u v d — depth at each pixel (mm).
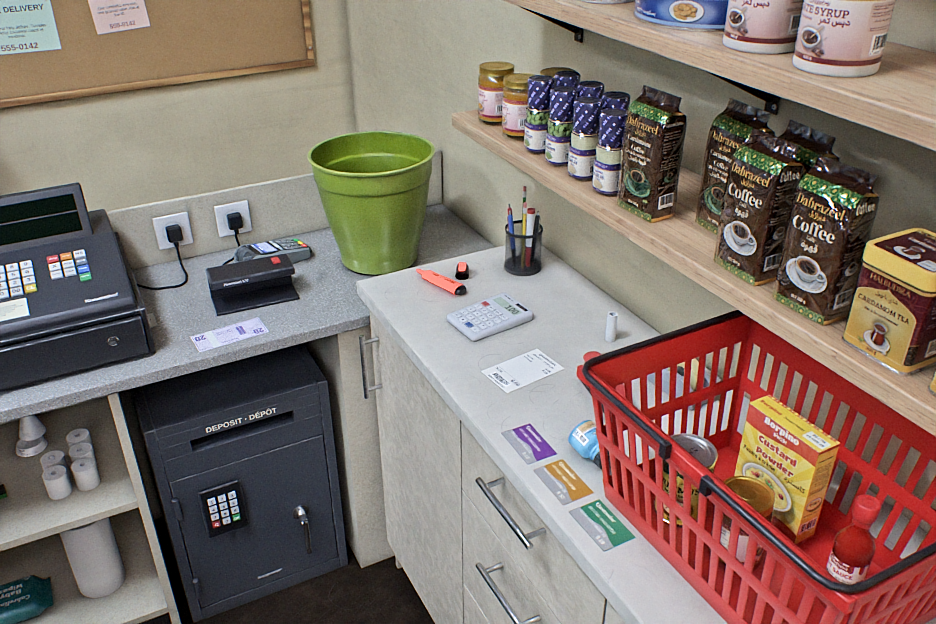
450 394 1461
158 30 2507
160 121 2641
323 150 2035
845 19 874
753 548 927
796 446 1087
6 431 2083
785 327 1016
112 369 1712
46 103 2471
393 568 2284
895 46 1016
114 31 2453
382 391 1925
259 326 1846
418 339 1610
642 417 1038
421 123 2419
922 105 818
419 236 2052
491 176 2105
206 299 1952
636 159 1230
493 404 1432
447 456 1629
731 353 1256
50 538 2232
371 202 1890
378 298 1747
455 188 2317
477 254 1913
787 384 1207
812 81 895
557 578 1303
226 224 2127
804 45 916
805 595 871
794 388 1337
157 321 1871
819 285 982
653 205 1234
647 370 1184
